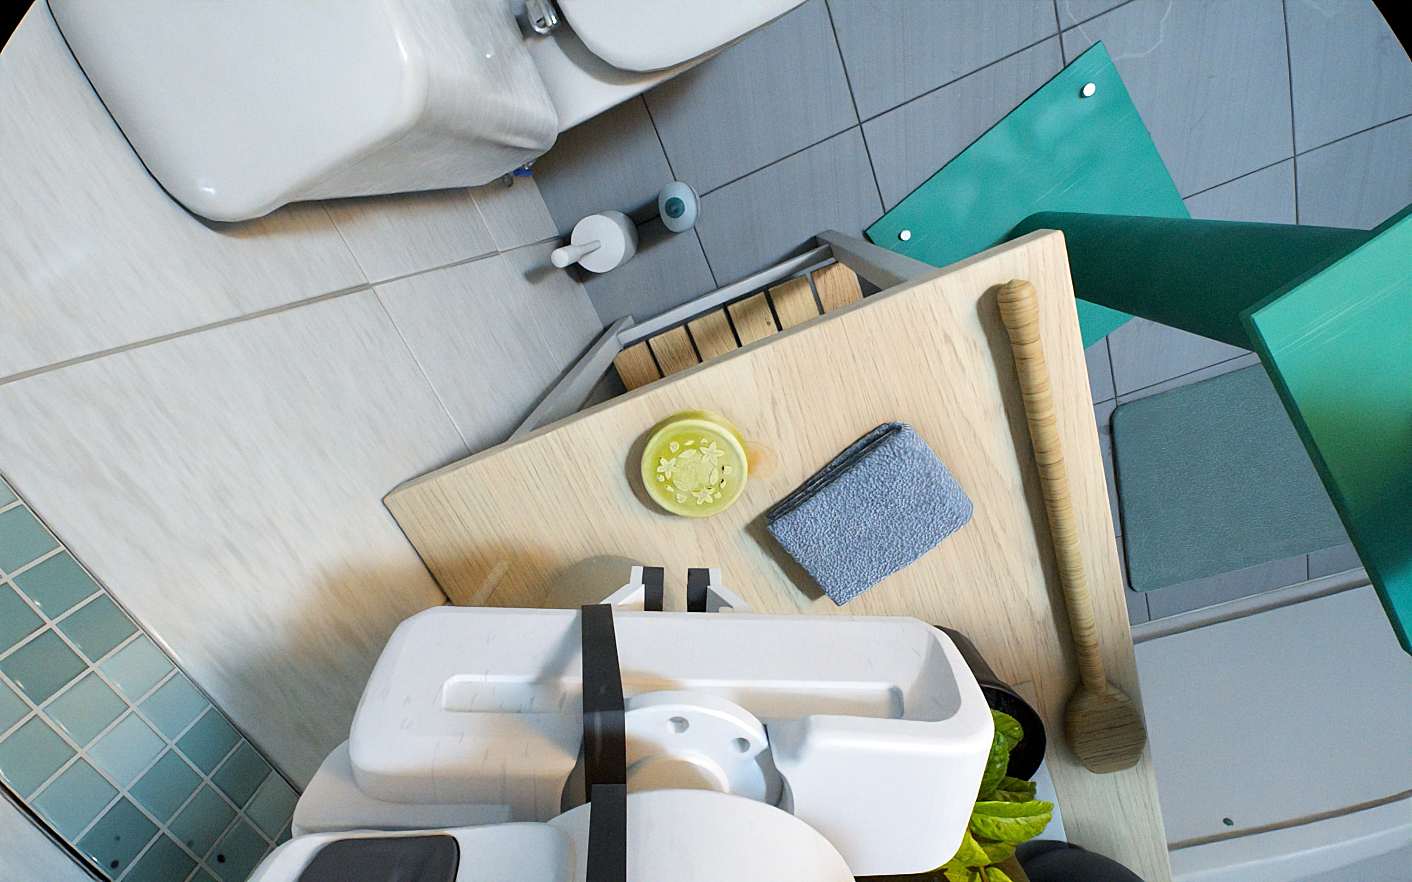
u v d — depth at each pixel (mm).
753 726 170
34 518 263
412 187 559
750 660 204
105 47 333
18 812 226
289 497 390
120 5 323
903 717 183
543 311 934
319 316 470
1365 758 1014
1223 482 1265
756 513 447
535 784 163
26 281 288
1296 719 1110
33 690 243
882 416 411
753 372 403
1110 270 791
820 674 199
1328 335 373
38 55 323
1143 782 536
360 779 164
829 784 166
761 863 115
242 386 384
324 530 407
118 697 270
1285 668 1196
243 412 378
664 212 953
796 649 210
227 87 338
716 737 169
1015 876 461
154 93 342
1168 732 1179
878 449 396
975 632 480
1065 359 388
